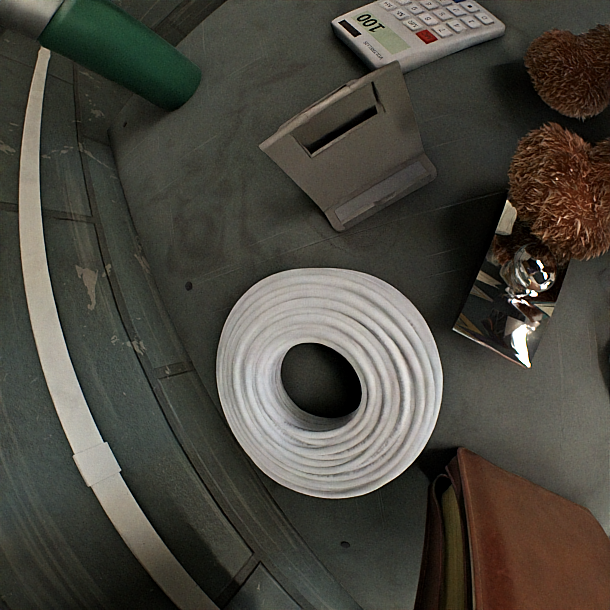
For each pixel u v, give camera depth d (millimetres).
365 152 177
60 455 135
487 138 174
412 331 157
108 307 239
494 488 140
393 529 216
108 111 402
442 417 200
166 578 131
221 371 211
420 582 105
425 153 195
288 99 236
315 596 208
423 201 199
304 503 251
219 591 153
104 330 223
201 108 279
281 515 259
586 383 153
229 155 264
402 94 137
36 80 244
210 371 284
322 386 238
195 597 134
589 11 98
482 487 141
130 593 107
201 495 207
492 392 185
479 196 182
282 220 244
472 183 183
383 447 164
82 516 121
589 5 95
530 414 172
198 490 208
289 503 257
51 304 182
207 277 279
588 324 152
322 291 174
